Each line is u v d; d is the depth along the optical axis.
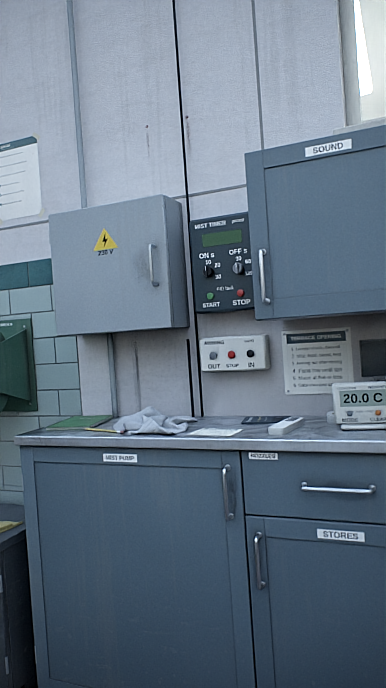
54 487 1.580
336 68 1.552
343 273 1.278
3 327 2.055
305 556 1.297
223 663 1.392
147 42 1.783
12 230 2.033
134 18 1.798
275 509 1.321
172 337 1.791
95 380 1.916
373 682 1.246
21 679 1.711
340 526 1.258
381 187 1.237
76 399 1.946
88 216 1.727
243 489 1.361
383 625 1.233
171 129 1.762
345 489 1.222
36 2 1.949
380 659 1.238
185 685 1.438
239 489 1.353
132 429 1.543
